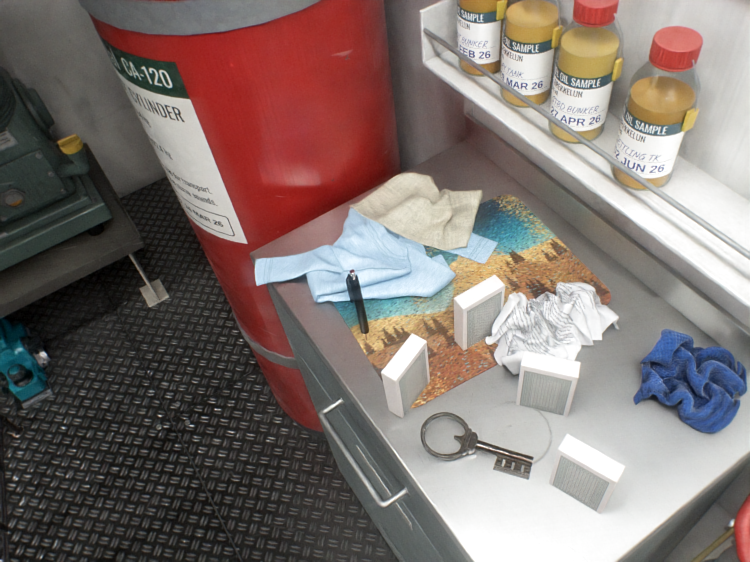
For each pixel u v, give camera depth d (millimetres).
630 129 624
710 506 982
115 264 2166
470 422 752
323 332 848
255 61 802
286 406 1613
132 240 1801
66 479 1705
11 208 1703
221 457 1704
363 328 800
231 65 801
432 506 700
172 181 1052
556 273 871
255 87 829
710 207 650
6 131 1584
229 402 1803
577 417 744
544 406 742
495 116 771
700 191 665
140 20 759
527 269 879
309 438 1715
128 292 2085
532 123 754
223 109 851
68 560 1574
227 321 1978
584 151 717
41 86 1972
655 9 632
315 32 811
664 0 619
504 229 928
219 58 792
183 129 894
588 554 652
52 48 1921
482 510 688
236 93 832
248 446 1716
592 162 705
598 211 868
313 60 835
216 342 1933
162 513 1625
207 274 2102
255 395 1810
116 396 1848
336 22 825
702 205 653
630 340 800
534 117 760
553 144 729
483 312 769
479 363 796
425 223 942
